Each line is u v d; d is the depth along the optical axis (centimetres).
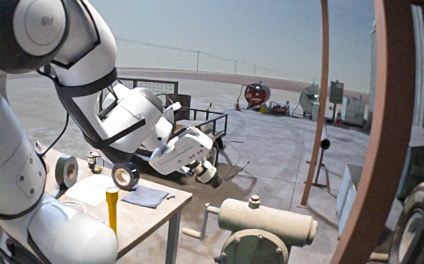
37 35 22.4
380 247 172.8
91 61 39.1
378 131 34.9
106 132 53.5
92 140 52.9
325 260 179.2
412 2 157.5
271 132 688.0
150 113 58.4
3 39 20.3
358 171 250.7
